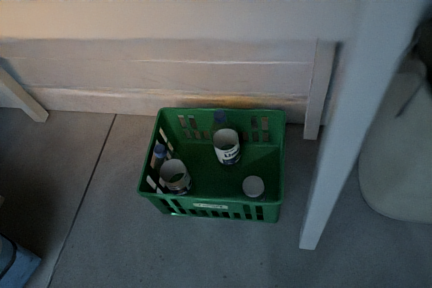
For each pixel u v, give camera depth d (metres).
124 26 0.337
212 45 0.939
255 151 1.135
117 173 1.172
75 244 1.055
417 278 0.873
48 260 1.040
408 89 0.637
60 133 1.305
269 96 1.094
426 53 0.774
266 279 0.922
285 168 1.090
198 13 0.308
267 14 0.297
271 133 1.074
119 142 1.242
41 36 0.370
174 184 0.948
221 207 0.918
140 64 1.062
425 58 0.789
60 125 1.327
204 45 0.944
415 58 0.618
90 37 0.359
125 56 1.040
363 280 0.888
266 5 0.289
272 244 0.969
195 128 1.108
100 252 1.030
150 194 0.887
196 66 1.026
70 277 1.003
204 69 1.032
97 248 1.038
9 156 1.281
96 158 1.218
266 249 0.964
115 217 1.084
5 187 1.208
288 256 0.946
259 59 0.957
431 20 0.667
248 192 0.943
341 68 0.359
